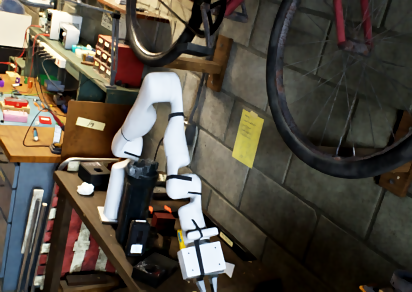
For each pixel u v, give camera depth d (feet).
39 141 9.261
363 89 5.582
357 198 5.604
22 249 8.679
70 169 8.070
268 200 6.757
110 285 8.804
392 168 3.884
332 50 5.952
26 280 8.849
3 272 9.166
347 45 4.157
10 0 14.051
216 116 7.753
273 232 6.662
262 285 6.382
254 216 6.974
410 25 5.143
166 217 6.961
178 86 5.512
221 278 6.209
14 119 9.875
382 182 5.267
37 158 8.667
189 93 8.372
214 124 7.788
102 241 6.409
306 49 6.285
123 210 6.296
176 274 6.066
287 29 4.947
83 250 8.955
